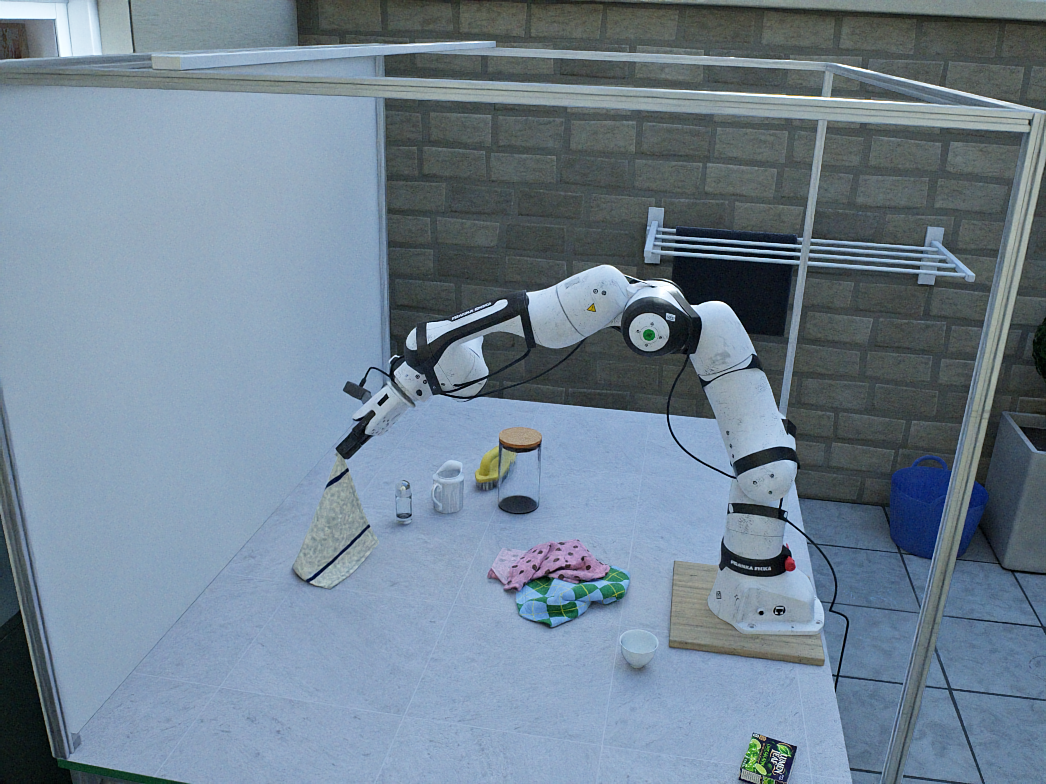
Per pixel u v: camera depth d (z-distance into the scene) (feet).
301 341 7.243
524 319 5.396
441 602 6.003
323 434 7.895
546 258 12.453
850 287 11.901
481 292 12.776
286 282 6.861
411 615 5.859
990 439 12.293
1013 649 9.889
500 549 6.638
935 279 11.682
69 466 4.521
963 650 9.856
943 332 11.893
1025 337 11.745
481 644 5.609
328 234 7.583
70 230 4.361
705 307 5.293
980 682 9.360
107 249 4.664
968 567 11.432
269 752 4.706
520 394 13.211
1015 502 11.150
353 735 4.846
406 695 5.155
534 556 6.325
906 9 10.521
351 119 7.838
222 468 6.130
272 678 5.243
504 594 6.113
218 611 5.817
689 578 6.261
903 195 11.385
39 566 4.357
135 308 4.962
